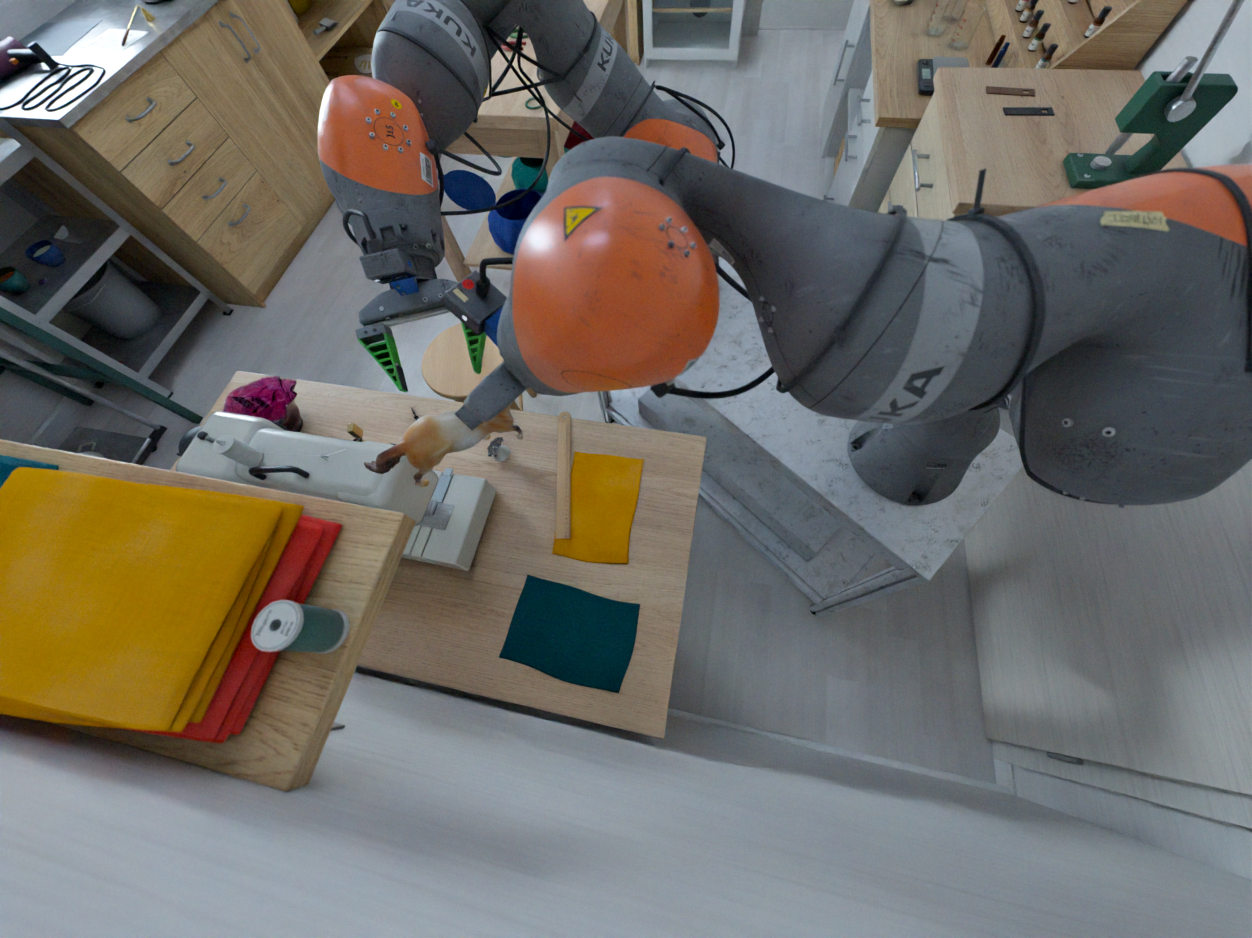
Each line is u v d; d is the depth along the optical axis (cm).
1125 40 116.1
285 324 228.3
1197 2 107.3
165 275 225.4
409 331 220.4
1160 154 95.0
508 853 28.2
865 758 130.0
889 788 87.8
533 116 139.6
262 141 218.7
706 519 169.6
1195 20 107.1
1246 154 91.9
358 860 23.9
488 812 33.9
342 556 36.5
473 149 156.9
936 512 93.7
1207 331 26.2
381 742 45.6
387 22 55.5
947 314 25.1
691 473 96.9
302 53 231.5
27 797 23.1
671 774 59.3
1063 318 25.8
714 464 151.7
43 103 156.8
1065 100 115.1
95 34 178.2
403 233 52.5
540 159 230.0
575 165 28.0
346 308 230.1
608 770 54.2
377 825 28.1
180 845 21.8
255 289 226.0
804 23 317.9
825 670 145.5
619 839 34.2
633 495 95.6
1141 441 29.1
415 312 55.9
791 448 102.2
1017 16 146.2
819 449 101.6
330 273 242.1
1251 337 25.4
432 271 55.9
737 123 273.6
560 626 85.4
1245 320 25.5
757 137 266.4
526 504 96.5
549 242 24.7
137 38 173.8
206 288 221.1
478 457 102.2
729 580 159.6
